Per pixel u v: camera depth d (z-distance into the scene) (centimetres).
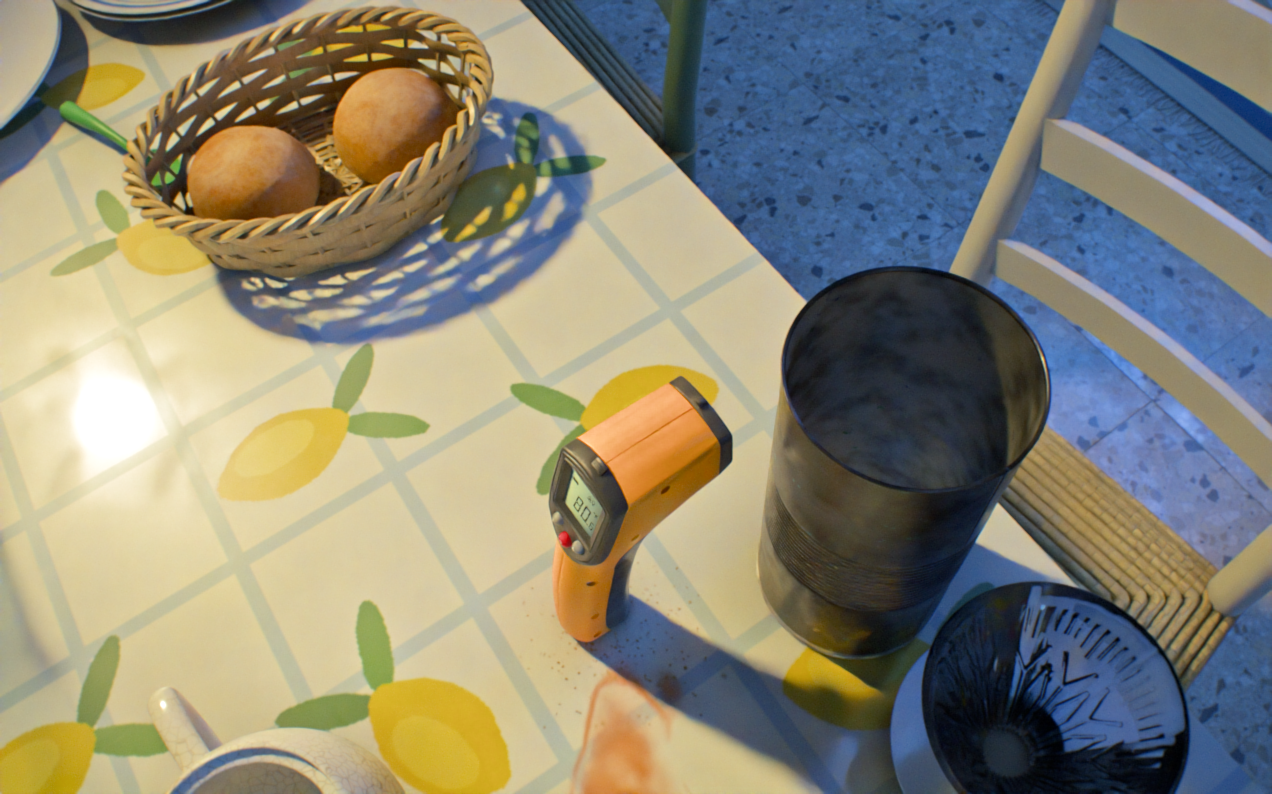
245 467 61.6
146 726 53.7
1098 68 181.4
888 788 50.4
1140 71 179.8
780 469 43.4
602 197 71.2
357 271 68.9
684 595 56.0
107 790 52.0
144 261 70.4
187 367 65.6
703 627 55.1
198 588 57.7
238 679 54.8
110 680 55.1
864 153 173.4
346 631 56.0
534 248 69.2
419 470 60.9
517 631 55.5
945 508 38.2
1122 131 173.3
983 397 45.1
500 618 55.9
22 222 73.0
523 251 69.1
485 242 69.7
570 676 54.1
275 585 57.6
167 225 63.0
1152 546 88.3
